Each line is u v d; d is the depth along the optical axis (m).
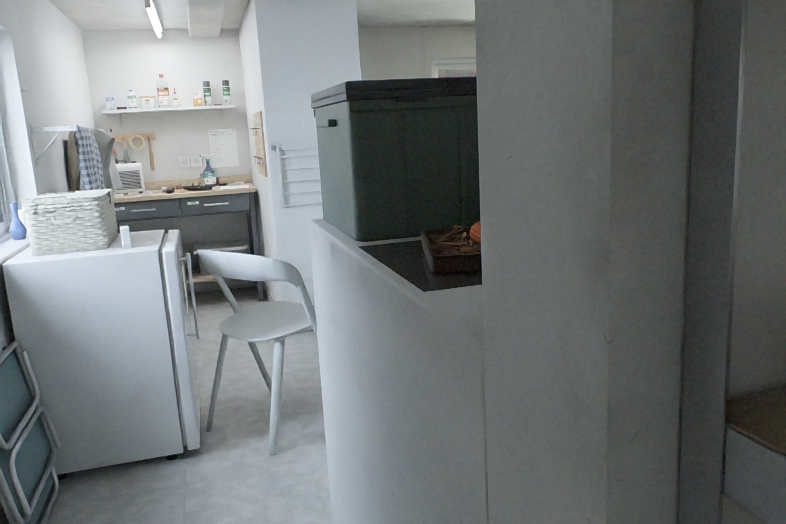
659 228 0.420
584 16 0.412
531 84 0.485
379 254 1.129
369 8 4.546
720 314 0.403
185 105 5.092
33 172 2.983
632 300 0.424
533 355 0.529
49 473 2.291
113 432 2.494
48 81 3.506
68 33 4.260
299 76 3.897
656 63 0.399
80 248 2.447
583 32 0.415
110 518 2.225
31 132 3.006
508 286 0.560
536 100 0.481
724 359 0.404
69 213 2.414
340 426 1.488
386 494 1.105
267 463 2.537
